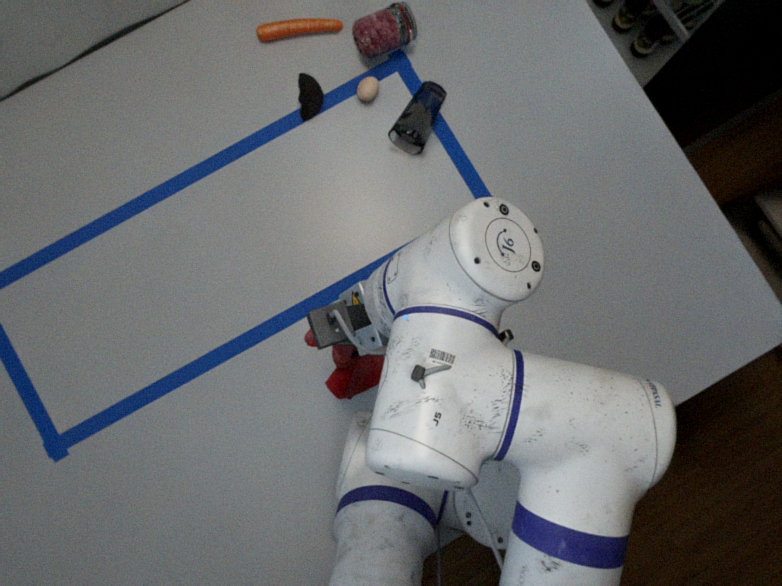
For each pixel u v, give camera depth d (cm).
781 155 207.9
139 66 130.6
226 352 124.2
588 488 48.1
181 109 129.6
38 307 125.2
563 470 49.0
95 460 122.0
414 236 126.7
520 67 130.5
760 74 210.9
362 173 128.1
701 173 207.3
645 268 125.9
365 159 128.4
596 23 131.5
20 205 127.5
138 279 125.8
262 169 128.2
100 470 121.8
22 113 129.6
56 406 123.1
